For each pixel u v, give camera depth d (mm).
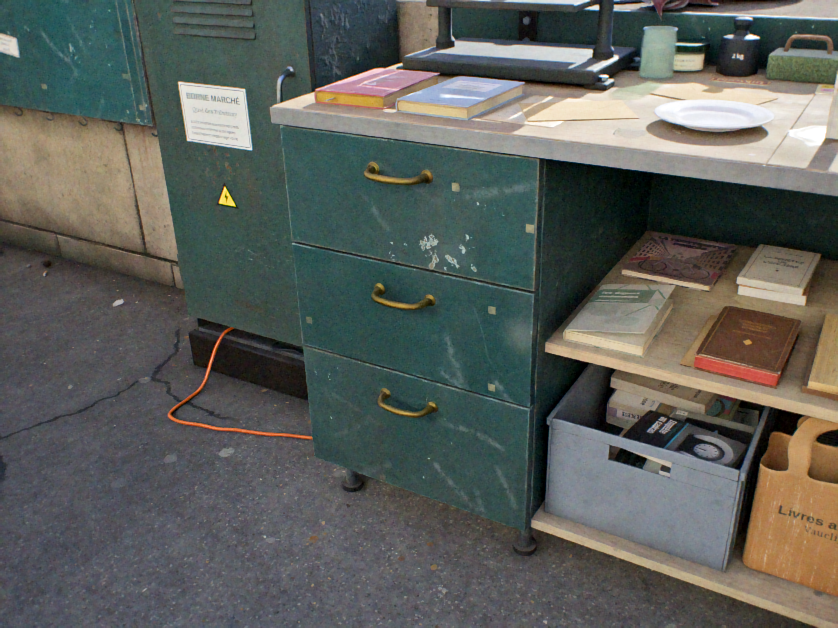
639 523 1382
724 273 1544
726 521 1295
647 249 1623
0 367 2233
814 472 1331
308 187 1385
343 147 1315
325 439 1624
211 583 1509
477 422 1407
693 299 1452
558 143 1126
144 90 2095
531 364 1303
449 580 1499
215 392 2090
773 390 1186
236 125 1797
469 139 1192
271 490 1740
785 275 1454
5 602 1481
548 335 1337
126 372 2191
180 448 1882
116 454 1868
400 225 1320
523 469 1398
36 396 2097
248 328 2048
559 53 1514
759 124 1101
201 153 1885
